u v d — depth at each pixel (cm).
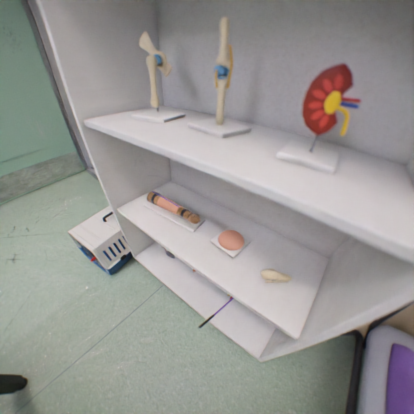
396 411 26.7
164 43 51.9
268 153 32.3
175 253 57.3
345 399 58.2
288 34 33.5
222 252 58.2
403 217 19.6
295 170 27.5
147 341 74.8
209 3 38.2
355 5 25.0
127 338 75.0
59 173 170.2
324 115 26.4
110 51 44.3
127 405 56.3
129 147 64.5
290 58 36.0
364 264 30.4
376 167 31.0
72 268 100.1
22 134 131.7
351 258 38.4
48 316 78.2
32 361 62.8
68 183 170.5
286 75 38.5
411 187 25.9
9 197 143.3
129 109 57.5
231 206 74.3
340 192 23.2
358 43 27.8
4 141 123.8
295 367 68.4
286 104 42.0
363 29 26.2
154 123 45.2
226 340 76.8
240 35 39.0
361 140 36.3
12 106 117.7
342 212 19.8
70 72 40.1
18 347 65.8
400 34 23.8
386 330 41.0
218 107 38.9
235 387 63.0
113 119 48.3
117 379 62.6
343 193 23.0
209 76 49.8
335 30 28.7
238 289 48.6
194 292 82.8
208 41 44.1
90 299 87.2
